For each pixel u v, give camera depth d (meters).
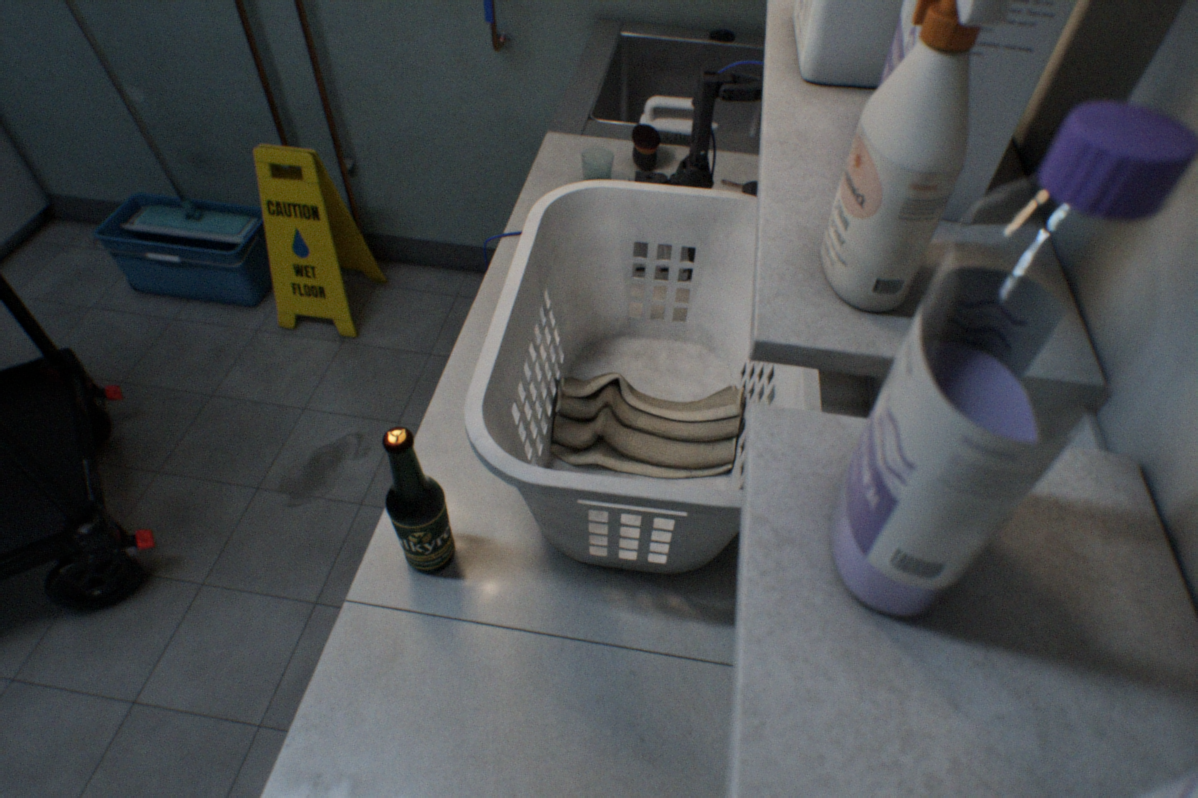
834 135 0.712
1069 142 0.233
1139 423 0.472
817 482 0.440
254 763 1.586
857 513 0.365
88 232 2.793
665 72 1.959
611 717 0.775
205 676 1.706
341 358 2.392
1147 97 0.514
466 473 0.977
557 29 2.009
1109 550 0.414
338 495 2.044
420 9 2.028
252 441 2.159
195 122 2.418
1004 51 0.520
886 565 0.353
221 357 2.380
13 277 2.611
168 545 1.927
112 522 1.671
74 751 1.592
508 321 0.822
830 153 0.690
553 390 1.079
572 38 2.021
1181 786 0.214
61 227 2.809
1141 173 0.222
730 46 1.886
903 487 0.320
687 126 1.528
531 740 0.758
